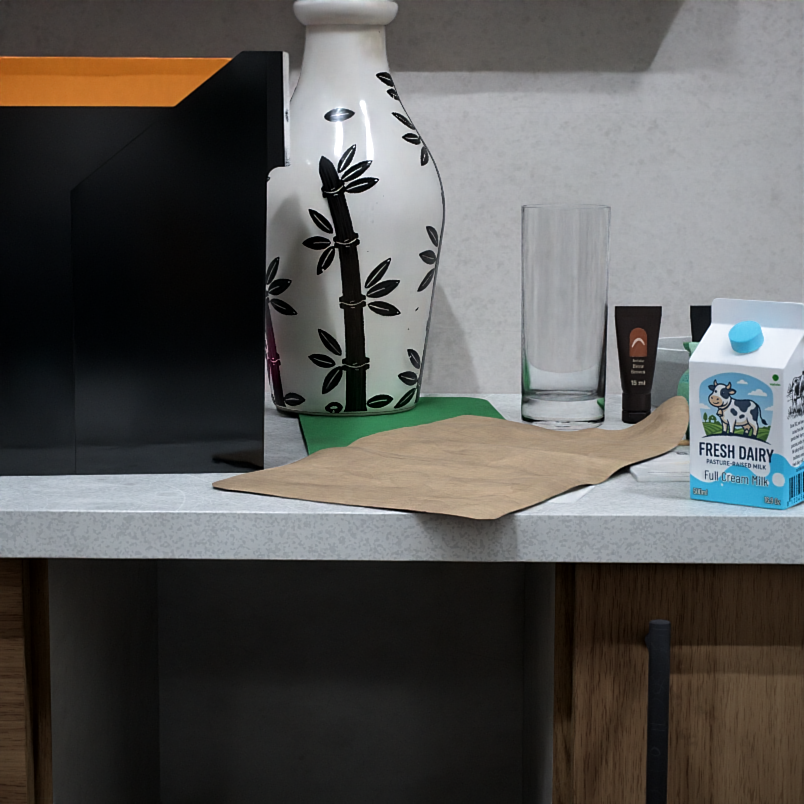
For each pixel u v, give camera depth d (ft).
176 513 3.858
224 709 5.576
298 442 4.656
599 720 3.962
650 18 5.330
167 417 4.229
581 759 3.973
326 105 4.904
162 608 5.542
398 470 4.202
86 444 4.219
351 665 5.551
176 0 5.352
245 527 3.859
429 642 5.538
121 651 4.930
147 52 5.372
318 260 4.864
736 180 5.382
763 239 5.402
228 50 5.366
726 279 5.419
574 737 3.968
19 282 4.165
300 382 4.969
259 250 4.201
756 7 5.320
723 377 3.902
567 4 5.330
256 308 4.217
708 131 5.367
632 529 3.842
